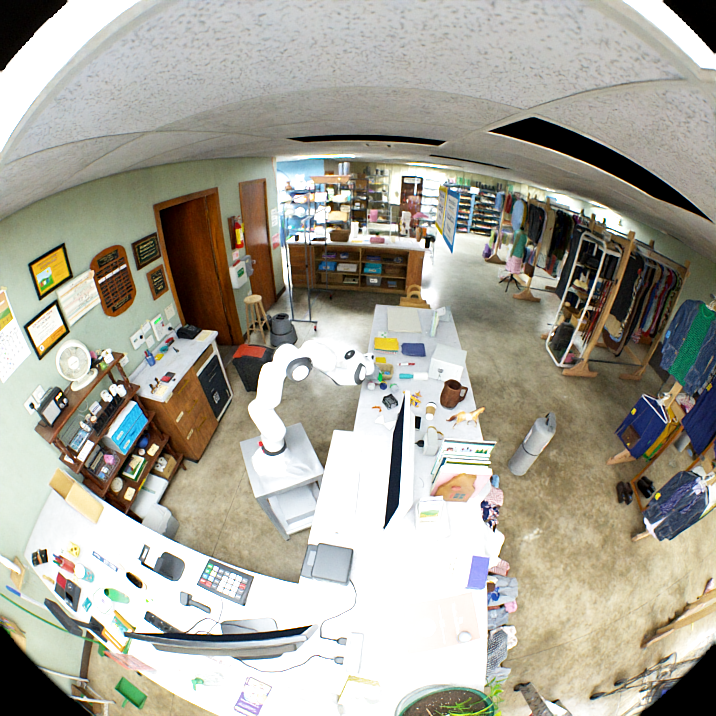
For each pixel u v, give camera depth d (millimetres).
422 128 1162
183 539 1594
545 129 642
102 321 1419
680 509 1001
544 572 1427
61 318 1034
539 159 1372
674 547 1073
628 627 687
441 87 488
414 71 402
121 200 1352
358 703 384
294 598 806
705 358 1098
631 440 1879
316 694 444
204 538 1647
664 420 1559
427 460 1390
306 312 4170
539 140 844
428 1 140
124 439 1397
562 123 492
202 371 2264
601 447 2337
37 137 154
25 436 715
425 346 2339
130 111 341
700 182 263
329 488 1236
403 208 7121
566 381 3256
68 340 1034
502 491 1935
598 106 282
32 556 404
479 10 137
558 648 842
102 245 1297
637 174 642
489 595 1141
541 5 83
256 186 3385
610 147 499
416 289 4953
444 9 153
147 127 530
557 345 3627
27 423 748
